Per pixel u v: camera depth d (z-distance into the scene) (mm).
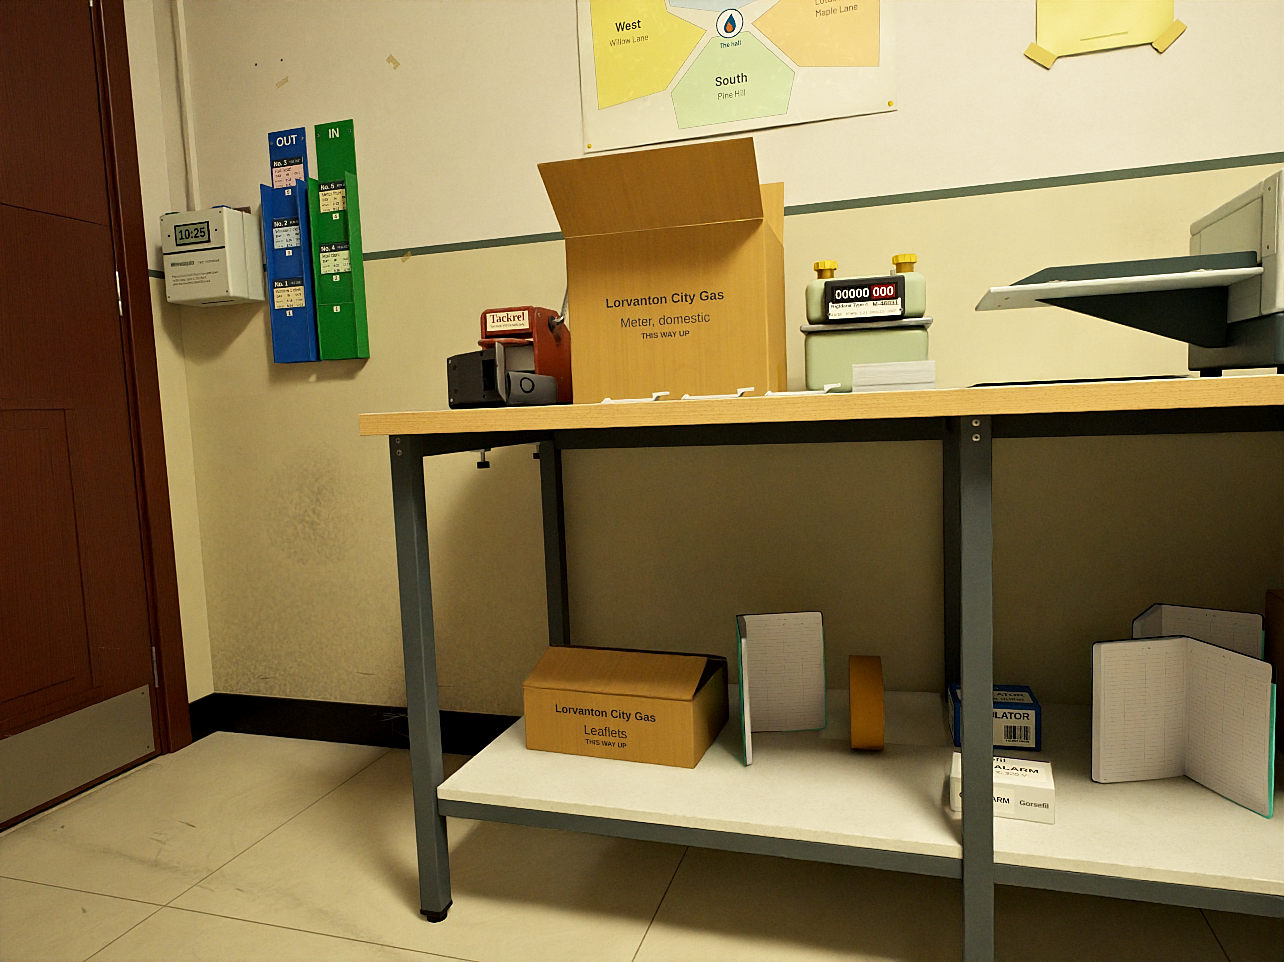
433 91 1838
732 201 1165
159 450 2022
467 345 1874
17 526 1708
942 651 1633
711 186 1150
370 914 1354
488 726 1941
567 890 1398
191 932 1326
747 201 1161
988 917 1065
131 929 1340
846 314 1349
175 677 2058
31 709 1737
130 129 1957
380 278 1924
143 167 2008
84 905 1413
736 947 1234
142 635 1990
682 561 1774
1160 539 1502
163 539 2030
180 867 1522
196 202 2040
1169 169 1442
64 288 1816
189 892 1439
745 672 1316
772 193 1454
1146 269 1051
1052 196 1499
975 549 1026
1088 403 933
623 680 1390
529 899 1377
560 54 1744
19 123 1728
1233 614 1342
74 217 1839
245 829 1653
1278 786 1196
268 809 1734
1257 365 1041
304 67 1929
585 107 1736
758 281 1194
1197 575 1490
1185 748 1234
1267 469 1443
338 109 1913
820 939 1245
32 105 1754
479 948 1257
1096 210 1481
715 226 1202
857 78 1574
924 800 1198
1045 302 1190
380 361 1945
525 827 1615
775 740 1431
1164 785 1213
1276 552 1451
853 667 1353
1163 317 1148
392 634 2009
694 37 1656
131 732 1957
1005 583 1587
